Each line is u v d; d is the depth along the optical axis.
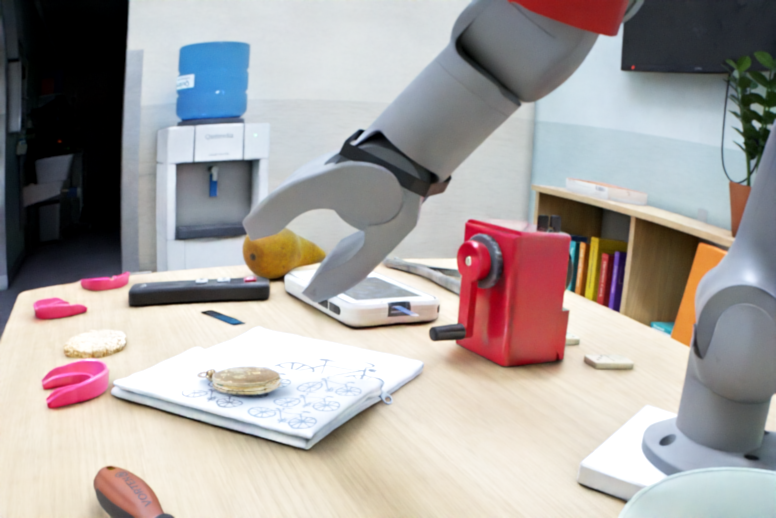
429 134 0.412
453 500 0.424
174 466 0.449
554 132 2.414
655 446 0.445
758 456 0.407
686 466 0.421
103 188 12.669
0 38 3.421
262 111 2.184
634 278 1.862
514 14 0.345
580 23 0.331
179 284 0.814
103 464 0.449
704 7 1.504
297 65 2.127
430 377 0.609
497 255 0.600
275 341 0.643
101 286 0.882
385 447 0.483
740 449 0.414
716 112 1.647
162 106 2.053
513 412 0.549
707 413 0.415
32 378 0.591
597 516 0.415
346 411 0.500
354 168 0.431
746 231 0.363
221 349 0.622
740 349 0.356
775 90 1.368
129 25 1.846
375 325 0.740
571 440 0.509
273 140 2.255
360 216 0.454
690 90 1.710
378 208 0.447
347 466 0.457
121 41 8.303
